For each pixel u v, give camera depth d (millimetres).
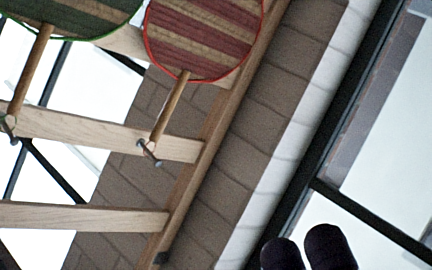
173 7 767
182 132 1098
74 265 1246
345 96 994
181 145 953
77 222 859
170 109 846
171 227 1025
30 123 716
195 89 1096
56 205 820
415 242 869
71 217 845
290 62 963
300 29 962
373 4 965
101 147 826
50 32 641
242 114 1011
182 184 1013
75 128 775
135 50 789
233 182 997
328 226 177
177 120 1112
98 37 702
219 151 1030
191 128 1084
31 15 622
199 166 1000
